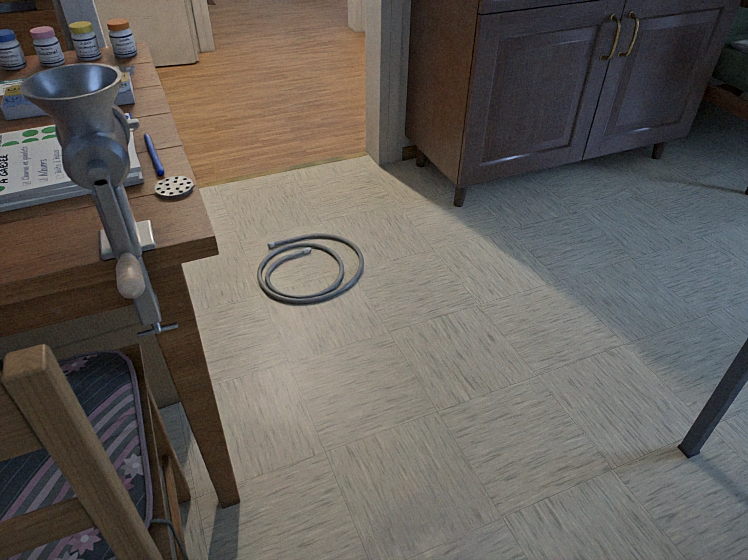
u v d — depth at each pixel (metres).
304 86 2.994
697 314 1.713
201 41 3.322
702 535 1.203
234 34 3.613
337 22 3.817
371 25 2.077
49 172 0.805
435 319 1.687
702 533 1.207
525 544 1.186
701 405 1.459
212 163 2.373
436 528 1.210
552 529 1.210
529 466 1.323
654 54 1.990
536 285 1.807
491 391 1.487
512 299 1.756
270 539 1.189
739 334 1.651
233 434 1.381
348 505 1.247
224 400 1.457
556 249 1.949
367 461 1.329
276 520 1.220
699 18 1.975
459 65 1.806
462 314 1.704
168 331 0.865
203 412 1.014
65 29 1.650
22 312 0.758
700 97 2.219
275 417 1.419
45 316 0.775
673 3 1.884
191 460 1.326
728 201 2.188
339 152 2.455
